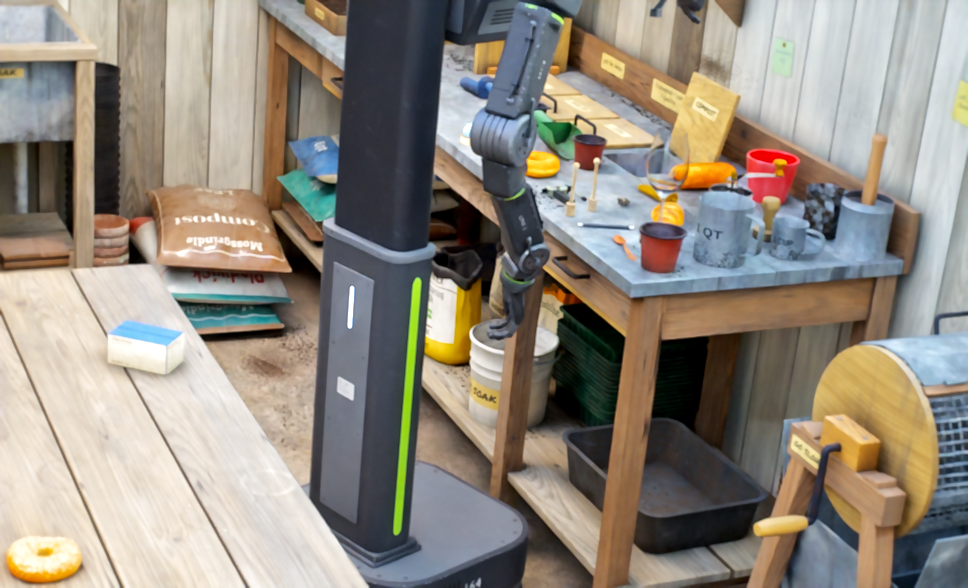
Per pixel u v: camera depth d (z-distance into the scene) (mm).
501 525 3487
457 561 3339
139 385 2585
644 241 3167
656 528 3491
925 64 3331
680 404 4044
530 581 3774
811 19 3664
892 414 2661
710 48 4038
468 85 4218
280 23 5026
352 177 3131
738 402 4041
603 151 3884
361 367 3198
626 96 4341
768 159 3670
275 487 2329
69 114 4414
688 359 4009
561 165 3754
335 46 4564
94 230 4749
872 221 3312
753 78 3882
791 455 2821
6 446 2367
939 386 2618
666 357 3987
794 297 3315
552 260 3426
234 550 2166
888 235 3357
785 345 3844
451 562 3334
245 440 2450
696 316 3234
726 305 3254
